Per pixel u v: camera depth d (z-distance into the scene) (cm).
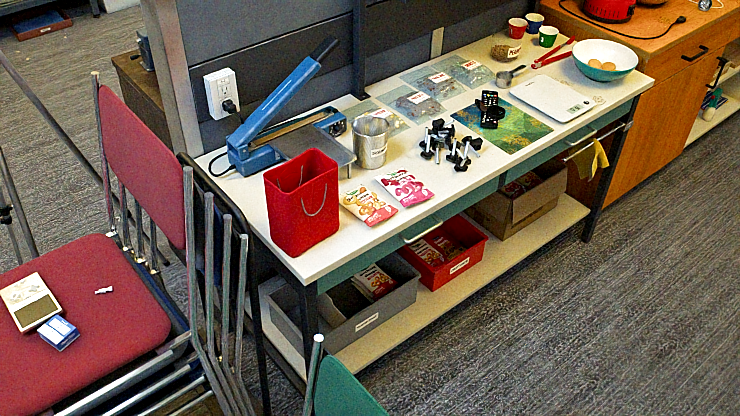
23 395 120.5
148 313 135.6
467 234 227.1
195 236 125.3
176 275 242.1
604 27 219.8
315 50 164.6
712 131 318.0
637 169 260.9
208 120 169.7
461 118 188.2
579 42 209.4
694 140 296.3
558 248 255.7
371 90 199.0
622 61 208.5
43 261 147.4
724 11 233.4
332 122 176.4
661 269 248.0
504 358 216.8
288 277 154.8
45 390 121.5
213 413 188.7
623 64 207.7
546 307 233.4
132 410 139.8
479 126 185.3
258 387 207.1
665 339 223.2
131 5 411.4
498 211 226.6
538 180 243.3
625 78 207.3
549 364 215.2
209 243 122.1
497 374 212.1
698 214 271.9
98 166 289.8
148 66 199.1
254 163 165.4
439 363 215.0
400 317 207.9
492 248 231.5
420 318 207.7
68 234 257.3
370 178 167.5
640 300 236.3
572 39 223.6
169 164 116.2
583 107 190.7
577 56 209.6
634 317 230.3
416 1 195.0
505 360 216.2
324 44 164.4
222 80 160.9
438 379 210.4
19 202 173.9
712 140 312.2
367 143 163.7
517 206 223.5
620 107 207.9
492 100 192.1
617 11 219.5
